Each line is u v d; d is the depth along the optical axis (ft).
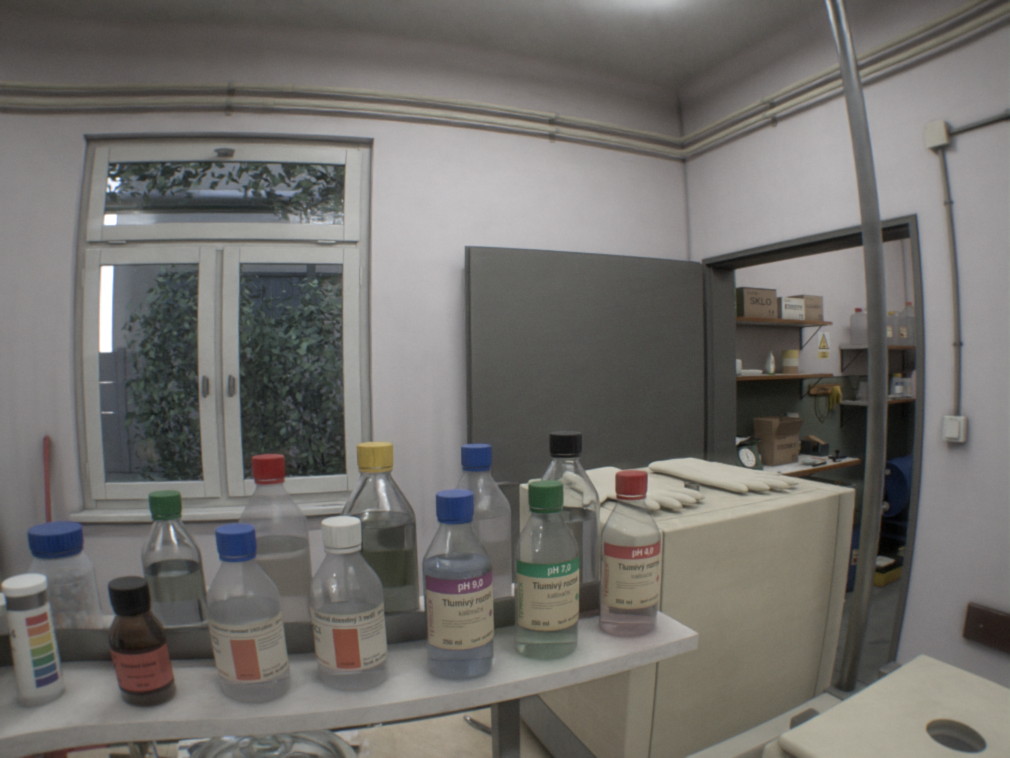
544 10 6.846
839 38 2.548
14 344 5.840
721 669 2.559
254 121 6.955
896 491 11.890
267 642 1.333
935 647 5.202
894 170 5.780
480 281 7.752
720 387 9.162
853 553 11.061
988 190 4.700
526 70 8.330
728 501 2.843
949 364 5.302
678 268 8.815
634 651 1.661
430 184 7.873
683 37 7.378
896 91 5.571
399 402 7.767
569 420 8.217
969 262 4.999
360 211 7.734
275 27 6.769
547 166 8.525
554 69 8.431
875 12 5.619
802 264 11.918
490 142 8.186
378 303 7.644
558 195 8.596
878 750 1.725
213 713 1.232
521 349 7.960
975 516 4.935
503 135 8.259
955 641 4.983
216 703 1.281
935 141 5.108
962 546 5.049
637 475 1.787
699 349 8.964
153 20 6.057
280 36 6.920
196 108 6.650
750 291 10.387
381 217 7.634
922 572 5.500
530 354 8.005
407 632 1.750
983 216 4.789
